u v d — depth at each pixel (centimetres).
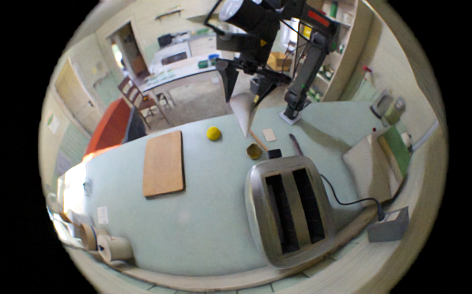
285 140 49.6
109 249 14.1
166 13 123.0
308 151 47.0
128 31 177.1
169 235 31.1
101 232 20.4
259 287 17.7
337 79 92.3
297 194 20.9
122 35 157.0
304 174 24.1
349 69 80.7
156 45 189.9
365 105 67.6
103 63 128.6
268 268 24.9
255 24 13.9
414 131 31.5
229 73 23.2
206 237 31.9
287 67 169.9
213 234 32.5
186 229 32.8
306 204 23.9
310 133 51.5
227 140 49.7
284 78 19.8
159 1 90.3
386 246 7.6
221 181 41.4
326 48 26.0
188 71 115.5
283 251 17.2
